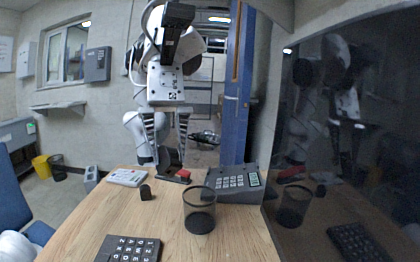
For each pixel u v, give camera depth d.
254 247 0.345
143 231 0.355
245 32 0.682
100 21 1.213
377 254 0.070
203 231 0.383
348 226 0.106
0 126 0.766
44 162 1.353
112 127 1.593
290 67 0.224
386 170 0.079
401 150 0.068
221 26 8.304
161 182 0.584
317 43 0.154
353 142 0.114
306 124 0.187
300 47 0.191
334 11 0.295
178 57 0.306
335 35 0.123
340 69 0.124
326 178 0.146
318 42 0.152
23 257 0.218
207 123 5.217
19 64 0.988
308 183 0.176
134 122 0.811
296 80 0.209
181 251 0.319
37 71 1.226
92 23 1.200
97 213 0.372
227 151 1.171
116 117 1.567
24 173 1.327
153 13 0.297
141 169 0.657
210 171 0.656
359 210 0.099
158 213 0.428
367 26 0.082
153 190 0.530
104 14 1.194
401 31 0.055
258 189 0.487
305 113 0.190
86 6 1.107
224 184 0.546
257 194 0.490
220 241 0.359
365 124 0.101
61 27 1.190
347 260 0.096
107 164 1.712
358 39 0.096
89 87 1.425
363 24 0.086
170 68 0.285
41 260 0.167
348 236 0.103
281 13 0.489
